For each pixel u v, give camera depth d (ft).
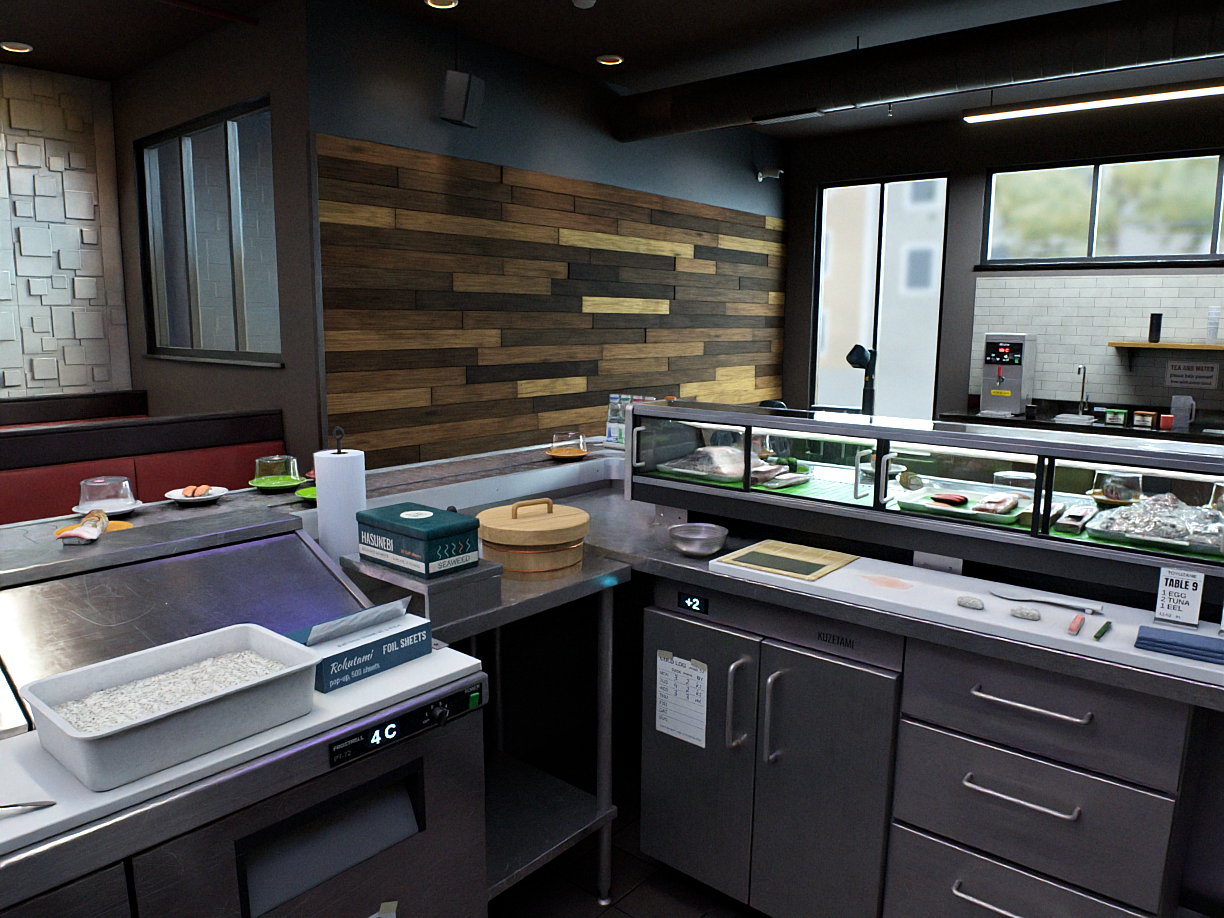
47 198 16.504
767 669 6.314
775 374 23.936
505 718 8.821
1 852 3.122
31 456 11.302
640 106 16.940
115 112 17.146
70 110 16.610
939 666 5.538
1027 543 5.696
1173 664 4.477
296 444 13.899
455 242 14.907
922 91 13.654
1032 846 5.273
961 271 20.667
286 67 12.800
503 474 8.591
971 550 5.961
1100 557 5.413
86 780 3.467
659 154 18.905
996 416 18.896
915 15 13.287
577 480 9.199
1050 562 5.627
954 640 5.237
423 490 7.693
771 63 15.995
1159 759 4.747
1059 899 5.198
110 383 17.843
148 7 12.994
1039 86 17.097
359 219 13.429
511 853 6.540
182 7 13.030
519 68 15.538
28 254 16.335
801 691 6.147
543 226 16.497
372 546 5.775
